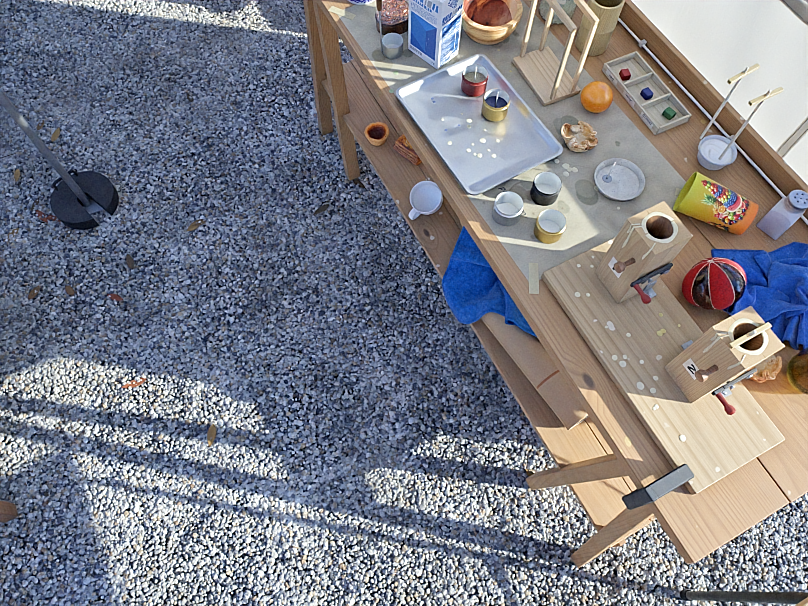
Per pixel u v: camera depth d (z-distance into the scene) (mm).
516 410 1863
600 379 1067
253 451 1810
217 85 2380
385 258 2072
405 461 1793
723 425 1016
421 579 1664
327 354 1932
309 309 1994
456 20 1283
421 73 1356
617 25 1421
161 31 2502
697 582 1668
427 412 1851
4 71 2412
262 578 1661
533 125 1293
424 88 1337
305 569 1687
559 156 1264
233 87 2377
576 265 1139
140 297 2006
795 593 1178
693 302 1099
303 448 1823
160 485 1761
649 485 962
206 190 2182
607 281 1105
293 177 2216
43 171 2213
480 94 1322
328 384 1887
